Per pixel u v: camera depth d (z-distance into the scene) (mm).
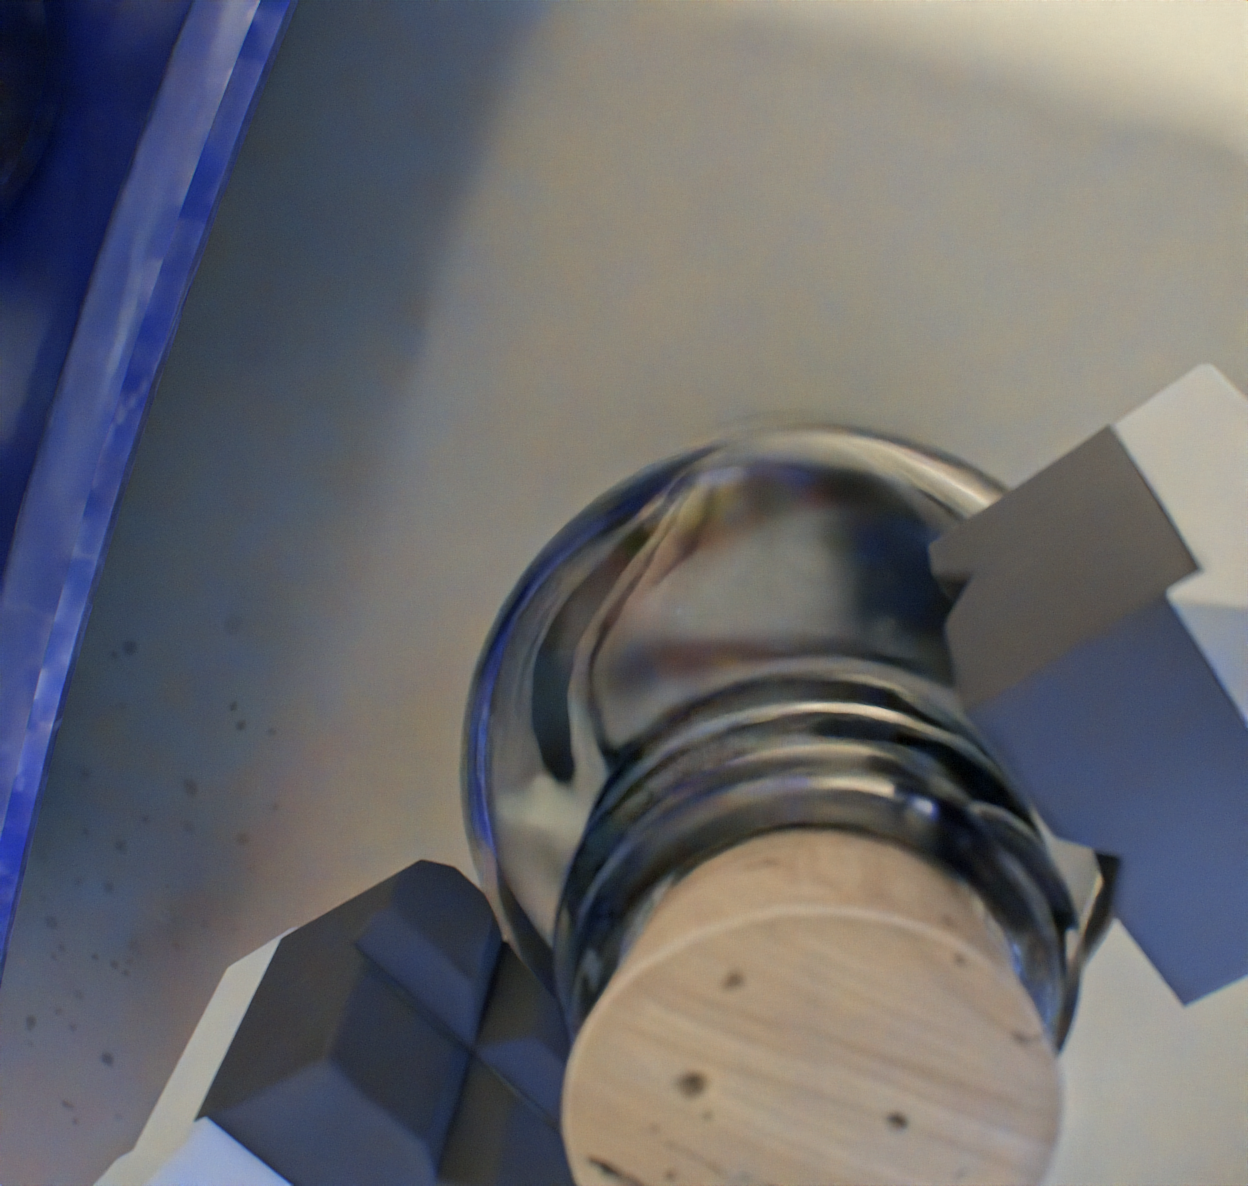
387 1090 57
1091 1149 142
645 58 131
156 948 150
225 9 95
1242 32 124
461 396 138
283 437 140
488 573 140
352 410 139
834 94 130
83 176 136
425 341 137
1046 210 129
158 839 148
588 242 134
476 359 137
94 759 148
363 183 135
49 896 151
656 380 135
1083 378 131
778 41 129
